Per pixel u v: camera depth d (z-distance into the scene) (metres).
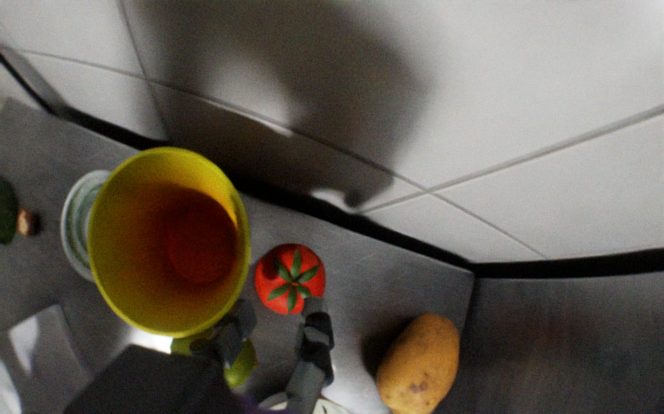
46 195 0.137
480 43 0.058
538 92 0.064
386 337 0.255
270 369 0.208
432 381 0.187
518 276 0.379
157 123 0.175
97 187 0.160
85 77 0.109
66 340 0.115
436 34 0.062
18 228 0.104
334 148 0.153
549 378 0.161
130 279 0.104
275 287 0.185
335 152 0.158
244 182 0.278
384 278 0.264
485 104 0.082
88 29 0.063
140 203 0.120
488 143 0.103
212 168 0.101
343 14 0.064
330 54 0.083
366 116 0.115
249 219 0.224
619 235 0.117
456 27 0.057
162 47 0.086
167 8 0.063
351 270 0.252
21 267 0.107
